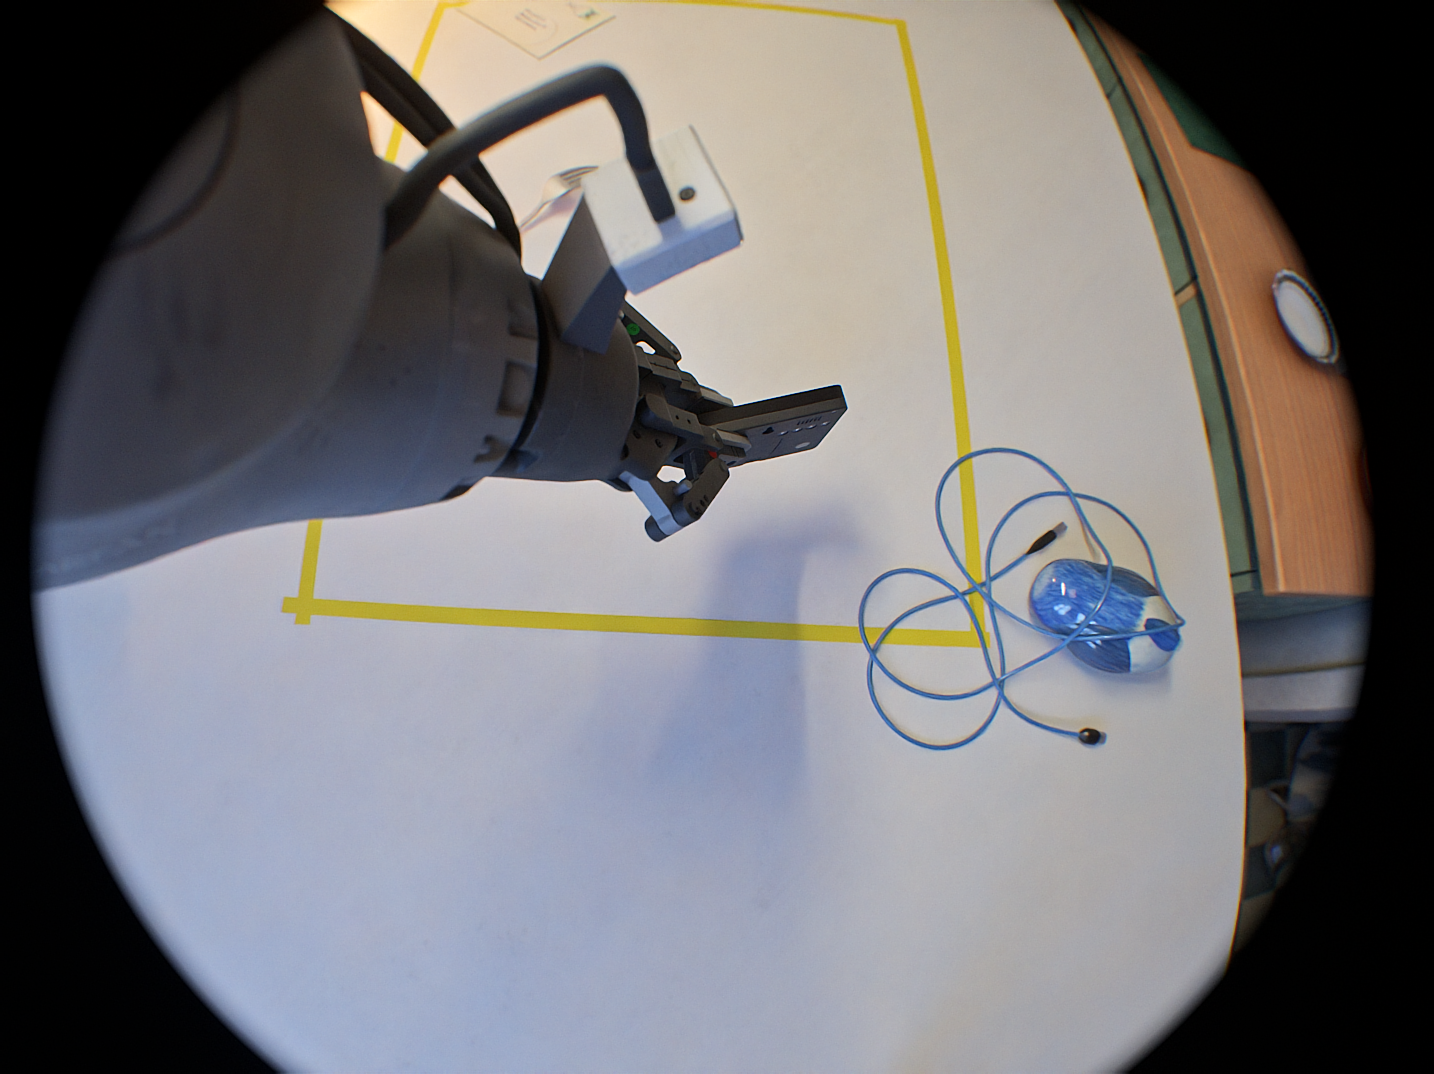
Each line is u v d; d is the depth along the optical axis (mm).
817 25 605
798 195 546
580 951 401
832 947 410
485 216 523
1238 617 817
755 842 423
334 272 83
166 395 65
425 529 459
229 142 60
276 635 435
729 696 445
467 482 180
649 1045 388
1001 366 518
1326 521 523
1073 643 428
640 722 437
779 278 524
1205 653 472
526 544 461
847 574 469
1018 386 515
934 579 472
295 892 395
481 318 143
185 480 73
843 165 558
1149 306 546
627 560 462
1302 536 516
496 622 446
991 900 422
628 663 446
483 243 148
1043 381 518
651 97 565
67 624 422
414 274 125
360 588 446
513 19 584
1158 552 489
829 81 584
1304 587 505
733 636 454
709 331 509
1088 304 540
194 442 71
